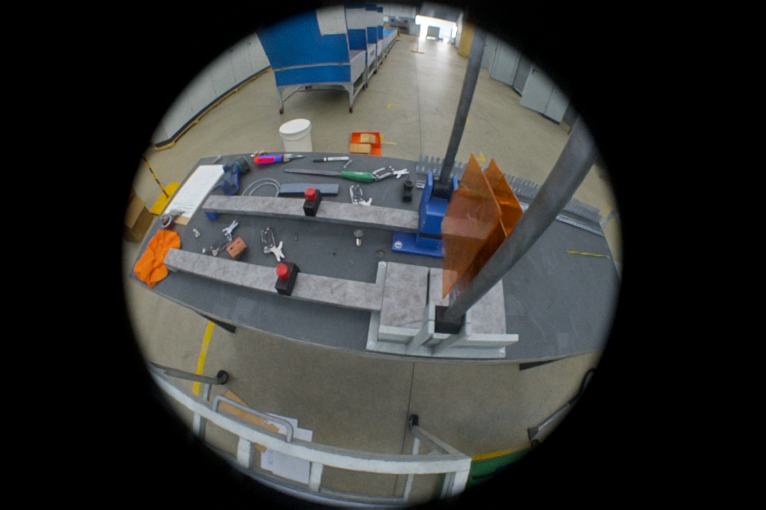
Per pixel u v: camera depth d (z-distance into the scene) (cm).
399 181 77.6
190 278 55.9
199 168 84.1
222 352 121.4
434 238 57.6
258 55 399.9
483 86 433.3
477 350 48.0
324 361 125.0
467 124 282.1
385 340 47.3
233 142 248.8
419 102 313.1
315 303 54.6
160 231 61.8
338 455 41.5
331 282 52.2
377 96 319.2
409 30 1283.0
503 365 122.8
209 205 63.2
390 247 63.4
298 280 52.1
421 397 115.0
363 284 52.2
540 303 55.1
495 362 48.0
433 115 287.7
